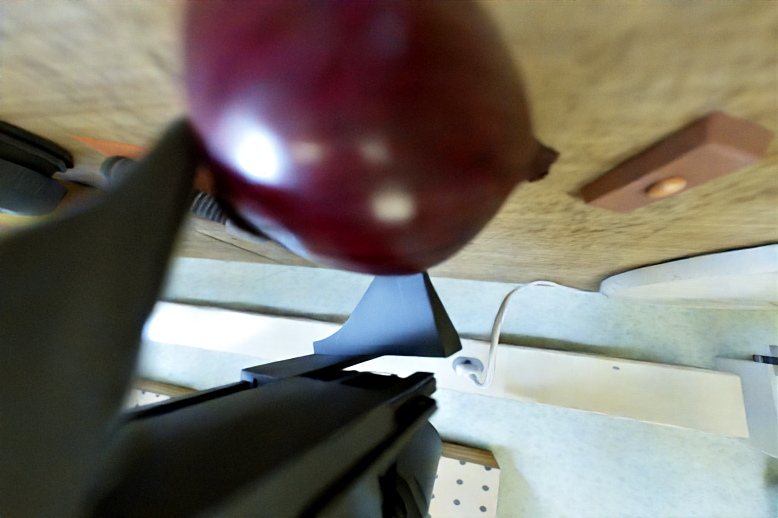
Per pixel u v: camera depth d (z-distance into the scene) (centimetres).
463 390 20.3
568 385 19.3
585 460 20.5
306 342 23.9
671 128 5.2
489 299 26.1
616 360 19.4
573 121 5.3
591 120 5.2
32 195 8.1
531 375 19.9
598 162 6.4
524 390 19.6
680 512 18.6
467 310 26.1
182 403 7.1
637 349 22.5
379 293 9.5
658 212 8.5
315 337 23.9
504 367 20.4
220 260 33.6
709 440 19.7
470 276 24.2
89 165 9.7
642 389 18.4
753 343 21.3
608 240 11.5
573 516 19.5
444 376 20.9
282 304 29.8
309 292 29.8
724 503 18.4
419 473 9.5
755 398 18.3
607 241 11.6
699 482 19.0
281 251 22.3
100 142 8.0
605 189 6.7
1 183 7.4
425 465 10.2
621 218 9.2
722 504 18.4
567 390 19.2
